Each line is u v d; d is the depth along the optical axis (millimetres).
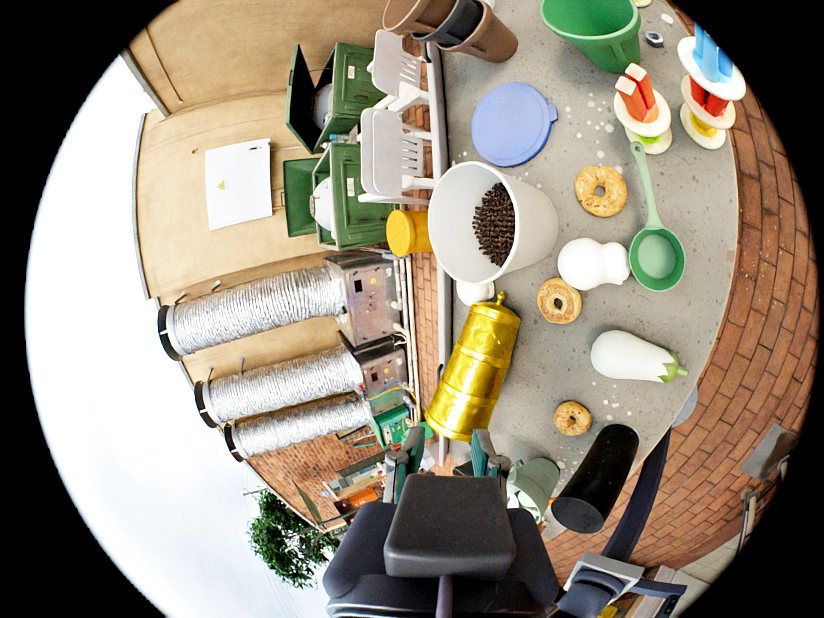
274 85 1573
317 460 4171
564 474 422
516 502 413
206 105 1172
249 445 2566
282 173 2289
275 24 555
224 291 2092
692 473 393
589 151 245
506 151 364
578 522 210
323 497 4572
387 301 2654
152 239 1405
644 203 204
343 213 1845
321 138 1827
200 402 2082
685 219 154
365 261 2476
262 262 2520
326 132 1708
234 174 1834
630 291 264
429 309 2264
